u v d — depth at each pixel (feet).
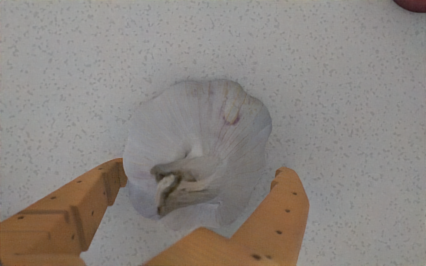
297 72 0.431
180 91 0.292
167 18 0.422
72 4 0.415
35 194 0.403
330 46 0.436
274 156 0.425
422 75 0.443
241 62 0.427
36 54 0.409
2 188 0.401
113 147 0.412
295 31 0.433
